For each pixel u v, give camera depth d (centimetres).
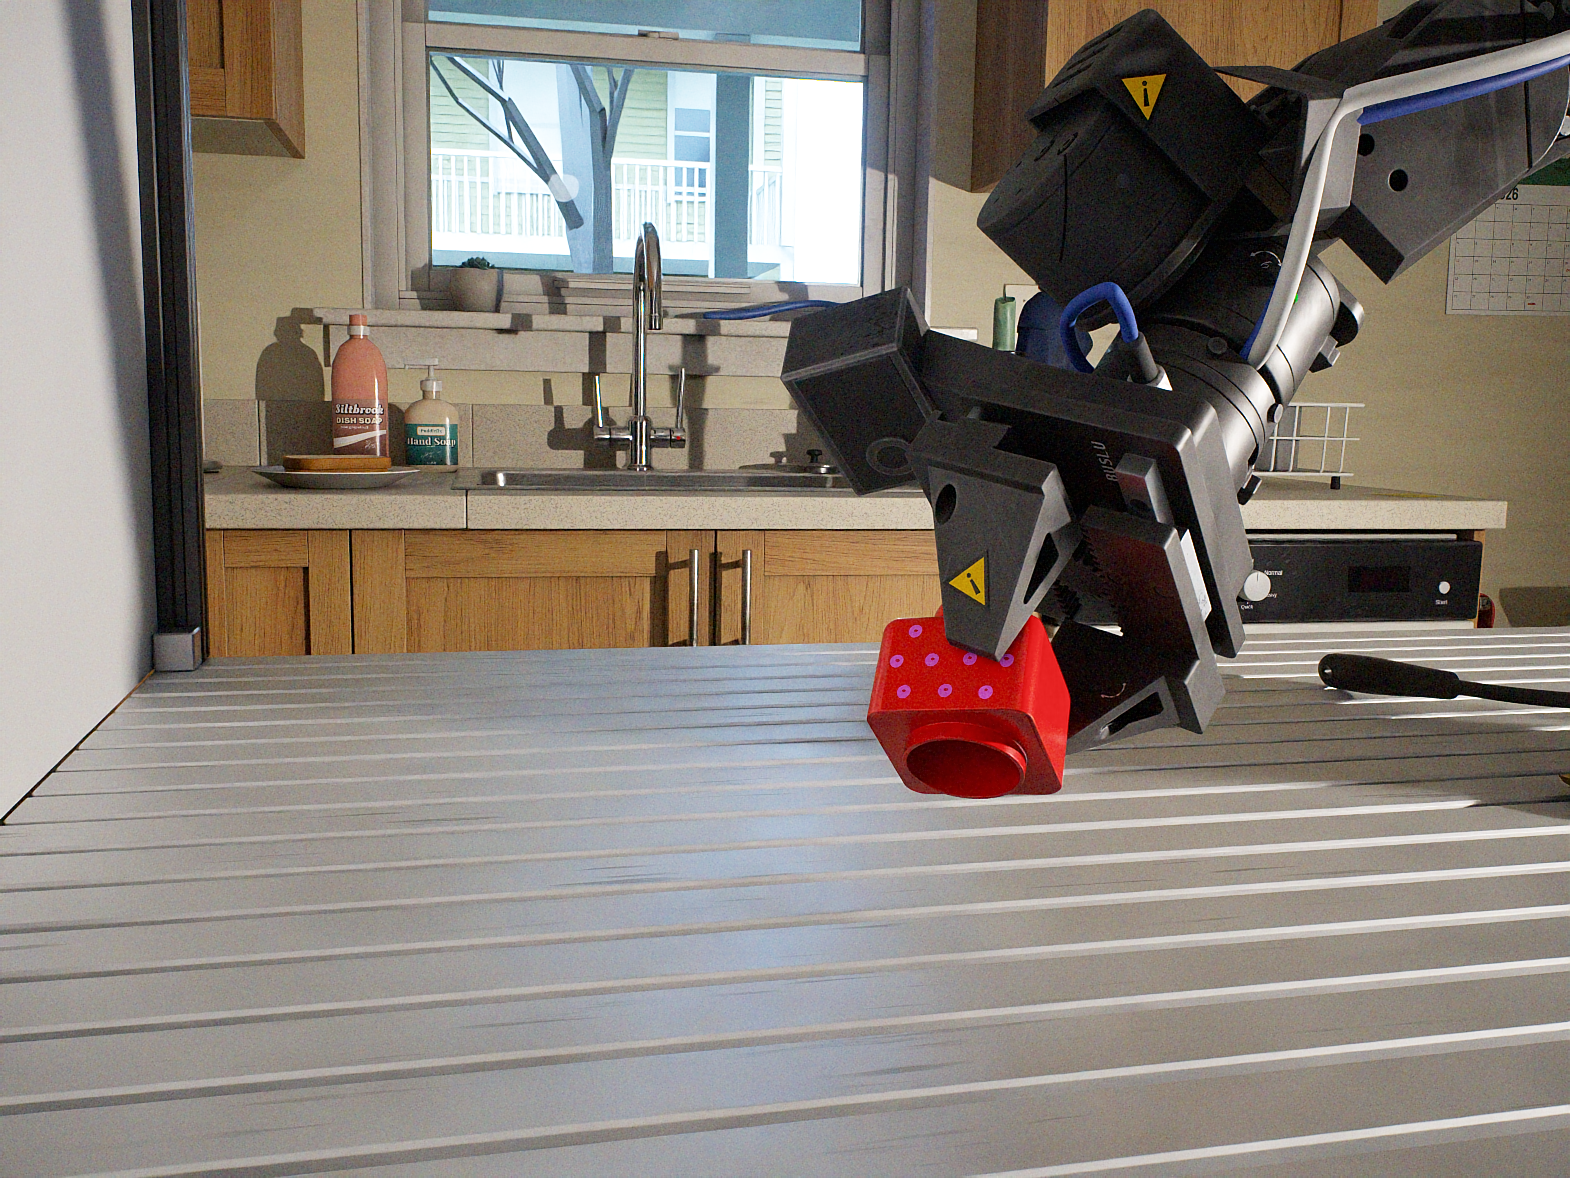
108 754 74.9
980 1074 40.8
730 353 227.0
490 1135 37.0
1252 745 81.8
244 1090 39.8
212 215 210.1
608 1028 43.4
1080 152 40.7
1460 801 70.8
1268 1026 44.4
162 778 70.4
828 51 237.0
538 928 51.4
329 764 73.7
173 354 97.8
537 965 48.1
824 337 49.5
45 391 71.5
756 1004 45.3
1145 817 66.9
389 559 162.6
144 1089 39.2
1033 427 40.0
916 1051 42.2
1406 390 253.7
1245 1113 38.8
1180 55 41.0
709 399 228.7
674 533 168.8
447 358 218.3
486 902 54.8
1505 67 39.6
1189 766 77.2
